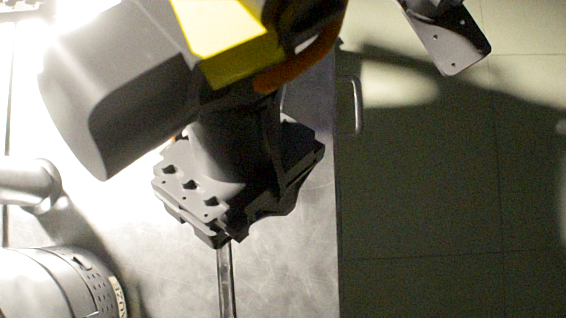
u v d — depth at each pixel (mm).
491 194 1373
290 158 299
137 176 571
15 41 605
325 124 562
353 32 1459
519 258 1345
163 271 556
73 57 171
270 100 258
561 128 1379
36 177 536
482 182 1379
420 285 1358
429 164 1396
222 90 237
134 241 562
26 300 419
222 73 196
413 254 1370
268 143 265
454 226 1370
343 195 1404
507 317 1328
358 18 1463
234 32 185
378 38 1451
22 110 592
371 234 1385
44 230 572
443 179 1388
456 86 1417
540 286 1331
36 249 482
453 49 551
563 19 1416
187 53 185
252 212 281
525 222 1356
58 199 575
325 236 547
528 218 1356
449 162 1393
